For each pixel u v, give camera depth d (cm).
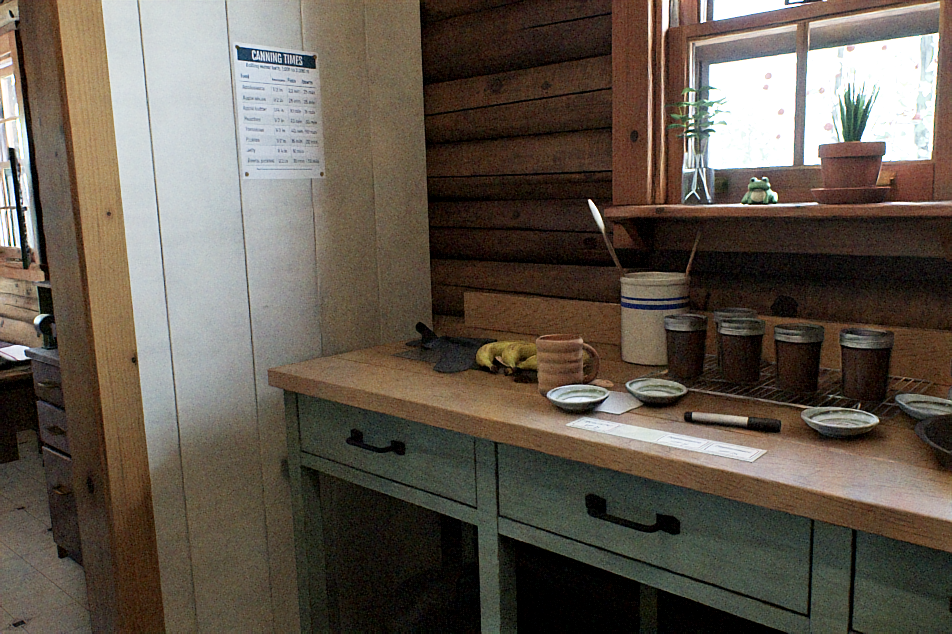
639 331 150.9
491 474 125.2
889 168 137.6
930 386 130.1
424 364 158.9
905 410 109.7
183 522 165.3
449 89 200.6
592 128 175.9
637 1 159.3
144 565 158.1
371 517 204.1
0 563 279.2
